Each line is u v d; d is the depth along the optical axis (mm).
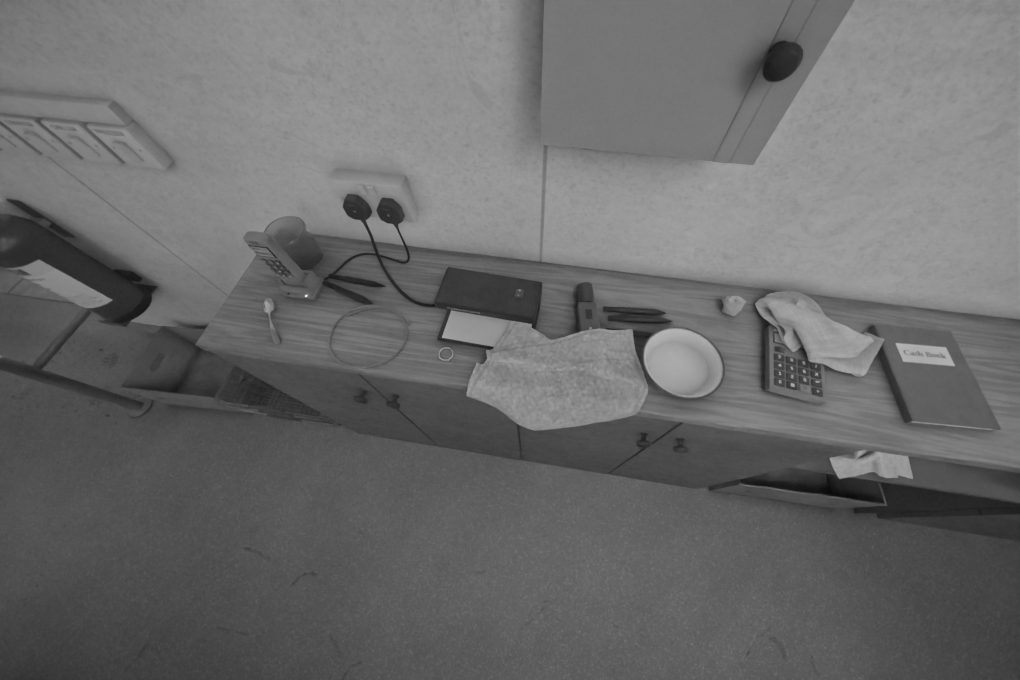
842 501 1258
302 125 642
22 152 772
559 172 644
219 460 1515
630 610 1271
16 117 694
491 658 1210
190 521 1406
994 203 571
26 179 896
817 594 1293
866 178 568
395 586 1306
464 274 716
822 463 951
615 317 773
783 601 1283
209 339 763
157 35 545
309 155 697
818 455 764
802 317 731
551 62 417
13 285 1952
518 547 1363
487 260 864
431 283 832
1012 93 447
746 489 1312
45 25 558
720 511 1421
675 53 391
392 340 761
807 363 707
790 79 395
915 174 551
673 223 704
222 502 1439
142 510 1425
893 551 1356
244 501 1440
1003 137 490
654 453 977
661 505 1431
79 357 1744
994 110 465
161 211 925
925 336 746
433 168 679
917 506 1188
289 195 801
